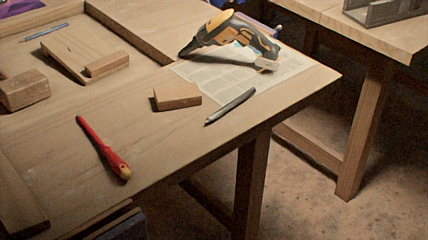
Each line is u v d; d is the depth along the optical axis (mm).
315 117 2538
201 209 2038
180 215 2011
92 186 987
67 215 928
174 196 2091
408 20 1585
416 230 1977
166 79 1291
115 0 1653
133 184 994
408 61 1443
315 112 2571
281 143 2373
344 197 2076
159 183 1013
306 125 2485
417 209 2064
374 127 1854
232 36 1284
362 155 1918
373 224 1996
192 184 1910
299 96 1245
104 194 971
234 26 1267
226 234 1941
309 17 1665
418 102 2660
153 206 2045
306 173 2217
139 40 1473
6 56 1447
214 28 1273
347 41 1760
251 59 1376
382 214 2038
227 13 1257
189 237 1925
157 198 2080
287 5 1720
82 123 1128
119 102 1208
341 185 2060
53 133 1112
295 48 3081
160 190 1027
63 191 975
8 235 885
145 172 1021
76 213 932
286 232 1955
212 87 1266
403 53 1445
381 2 1489
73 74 1359
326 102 2642
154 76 1301
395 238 1943
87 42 1449
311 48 2975
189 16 1574
